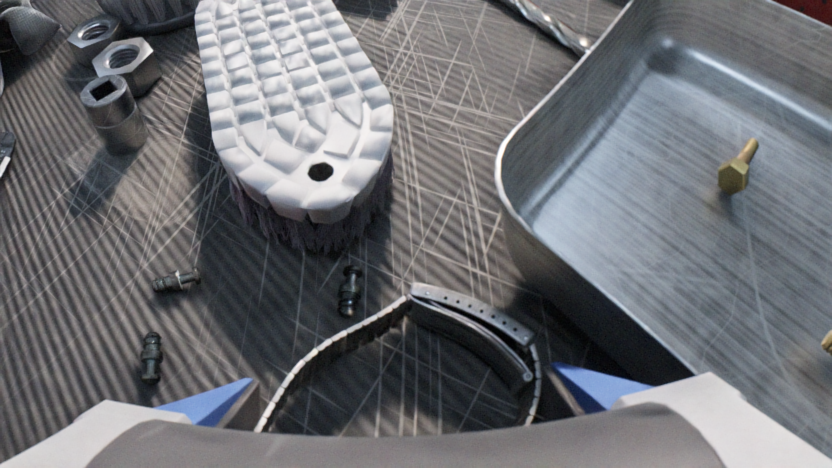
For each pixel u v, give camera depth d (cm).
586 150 11.0
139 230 18.2
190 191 18.9
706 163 7.9
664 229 7.6
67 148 24.0
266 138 15.5
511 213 8.7
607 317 6.1
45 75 30.6
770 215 5.4
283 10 20.9
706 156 8.0
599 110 11.4
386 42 21.3
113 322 15.1
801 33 6.1
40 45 32.9
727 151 7.6
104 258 17.6
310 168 14.9
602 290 6.1
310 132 14.8
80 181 21.7
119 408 7.9
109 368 13.7
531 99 15.0
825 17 6.5
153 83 25.6
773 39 7.2
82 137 24.3
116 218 19.2
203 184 19.0
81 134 24.5
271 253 15.2
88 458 5.1
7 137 25.3
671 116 9.8
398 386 9.8
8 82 31.6
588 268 8.4
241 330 13.3
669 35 11.3
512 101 15.4
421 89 18.1
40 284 17.6
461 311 9.9
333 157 13.7
